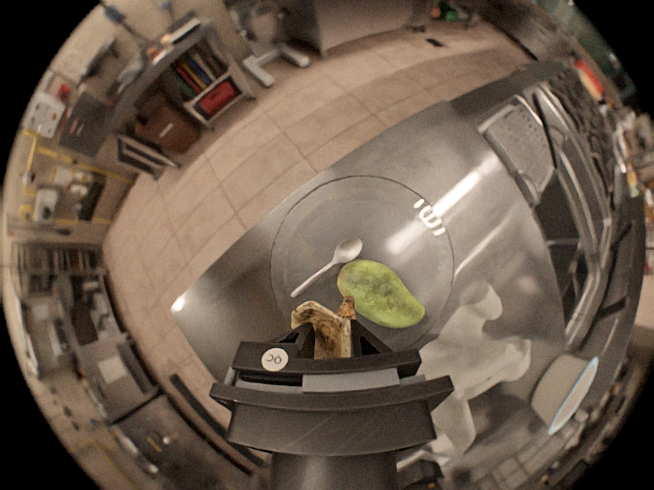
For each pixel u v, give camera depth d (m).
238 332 0.308
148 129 0.822
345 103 1.250
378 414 0.053
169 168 1.338
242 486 0.799
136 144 0.778
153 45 0.448
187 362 1.244
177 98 1.126
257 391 0.060
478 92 0.314
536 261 0.276
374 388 0.063
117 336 1.089
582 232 0.306
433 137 0.302
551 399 0.166
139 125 0.815
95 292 1.177
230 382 0.066
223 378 0.307
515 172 0.304
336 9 0.733
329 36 0.998
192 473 0.569
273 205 1.244
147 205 1.343
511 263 0.282
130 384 0.851
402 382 0.067
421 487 0.174
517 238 0.282
